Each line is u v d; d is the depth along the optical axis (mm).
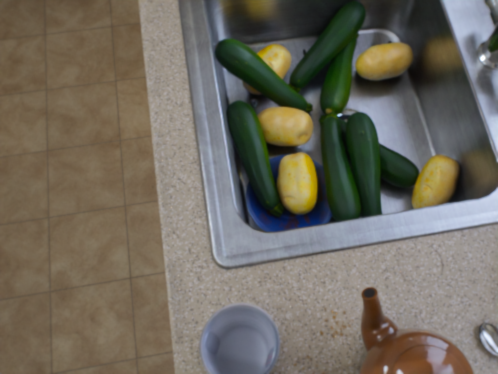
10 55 1860
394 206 911
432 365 541
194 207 715
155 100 773
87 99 1808
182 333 653
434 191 853
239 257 688
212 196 717
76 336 1521
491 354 659
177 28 822
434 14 890
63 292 1566
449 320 673
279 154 938
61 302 1555
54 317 1538
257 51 1017
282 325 662
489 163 782
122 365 1498
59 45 1884
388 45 956
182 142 750
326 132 887
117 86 1832
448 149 902
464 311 678
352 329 664
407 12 983
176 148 746
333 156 867
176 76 789
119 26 1925
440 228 714
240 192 897
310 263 693
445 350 564
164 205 714
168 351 1517
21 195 1671
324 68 1009
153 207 1675
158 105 770
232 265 684
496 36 770
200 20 826
